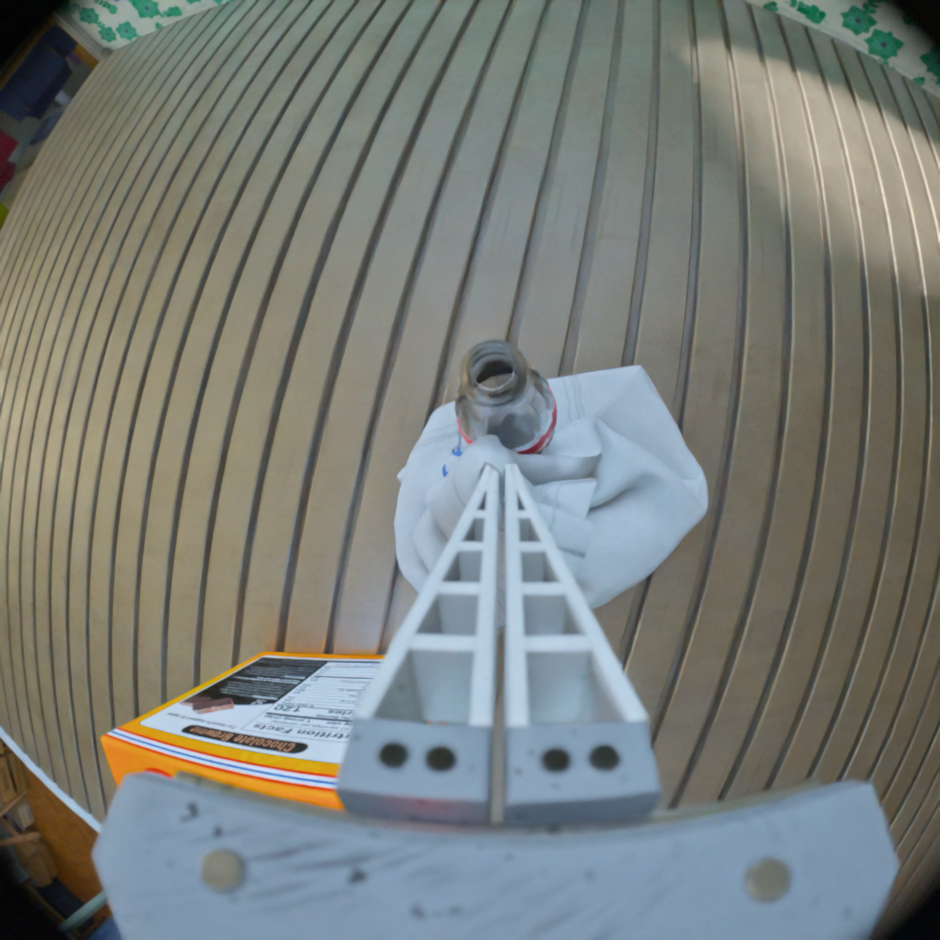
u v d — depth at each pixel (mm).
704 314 311
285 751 173
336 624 340
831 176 301
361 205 349
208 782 52
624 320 318
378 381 337
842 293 296
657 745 294
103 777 353
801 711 284
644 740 54
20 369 406
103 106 438
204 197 375
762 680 287
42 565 376
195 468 351
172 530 354
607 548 286
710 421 306
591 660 73
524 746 55
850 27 272
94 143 425
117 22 394
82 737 359
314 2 391
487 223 347
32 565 380
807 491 293
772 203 308
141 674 349
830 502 290
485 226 347
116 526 366
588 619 79
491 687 65
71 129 447
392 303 339
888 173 292
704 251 313
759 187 310
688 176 318
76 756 360
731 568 297
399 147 350
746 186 313
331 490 335
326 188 355
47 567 375
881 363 289
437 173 343
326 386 343
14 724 382
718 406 306
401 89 356
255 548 340
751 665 290
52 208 425
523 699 63
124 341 374
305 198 364
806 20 302
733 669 292
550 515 157
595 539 288
